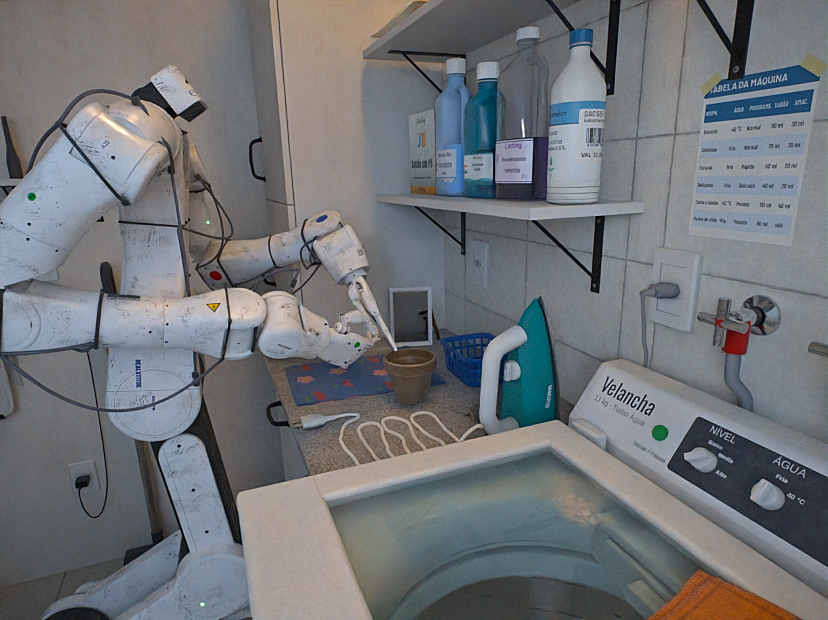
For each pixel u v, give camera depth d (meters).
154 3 1.573
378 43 1.220
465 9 0.954
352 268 1.131
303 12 1.286
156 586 1.185
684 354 0.812
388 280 1.540
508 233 1.239
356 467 0.712
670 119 0.783
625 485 0.654
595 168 0.801
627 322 0.916
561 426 0.808
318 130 1.366
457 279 1.525
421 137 1.346
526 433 0.790
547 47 1.025
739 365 0.688
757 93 0.658
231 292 0.827
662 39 0.779
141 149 0.673
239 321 0.795
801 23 0.603
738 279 0.714
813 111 0.602
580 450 0.738
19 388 1.685
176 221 0.893
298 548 0.560
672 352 0.833
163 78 0.835
